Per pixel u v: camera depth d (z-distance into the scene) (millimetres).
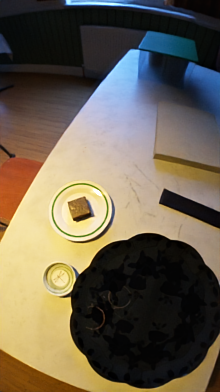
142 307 397
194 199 525
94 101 715
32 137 1580
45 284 396
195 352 337
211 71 924
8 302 389
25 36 1630
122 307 397
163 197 518
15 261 436
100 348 352
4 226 1210
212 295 396
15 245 455
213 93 796
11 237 464
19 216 491
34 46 1760
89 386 308
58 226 465
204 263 421
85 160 577
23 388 741
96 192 511
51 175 551
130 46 1460
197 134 602
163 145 571
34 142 1552
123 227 485
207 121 639
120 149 599
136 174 557
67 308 393
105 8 1200
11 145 1540
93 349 344
